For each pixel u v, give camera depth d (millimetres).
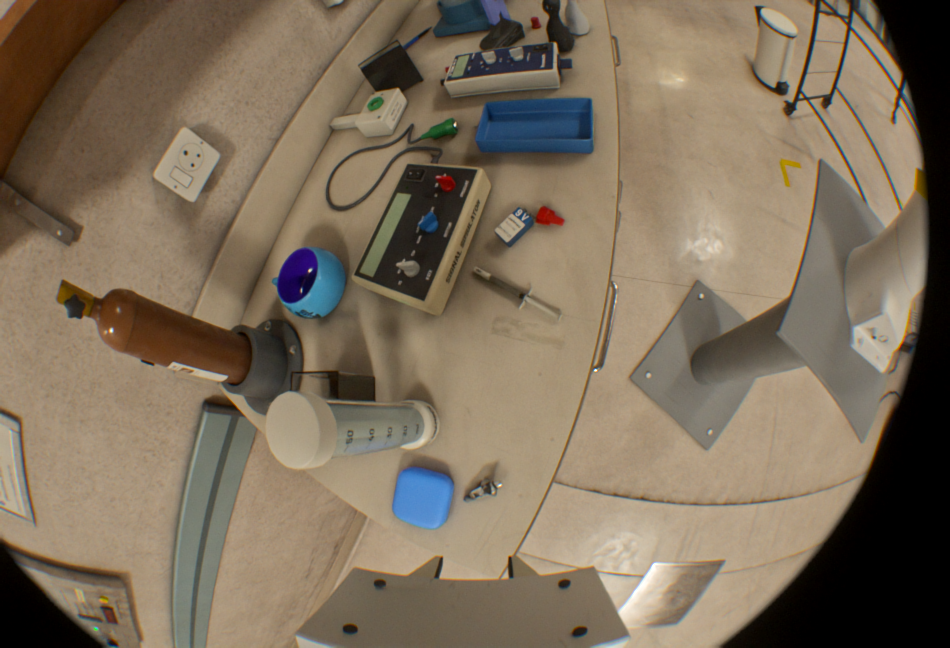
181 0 368
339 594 78
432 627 57
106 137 328
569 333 305
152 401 408
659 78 1315
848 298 114
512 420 289
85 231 316
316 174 655
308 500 749
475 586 86
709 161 1020
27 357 204
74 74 251
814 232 191
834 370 102
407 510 265
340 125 679
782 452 358
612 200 344
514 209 405
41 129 224
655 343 888
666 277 964
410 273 367
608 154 372
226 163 525
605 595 53
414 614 66
